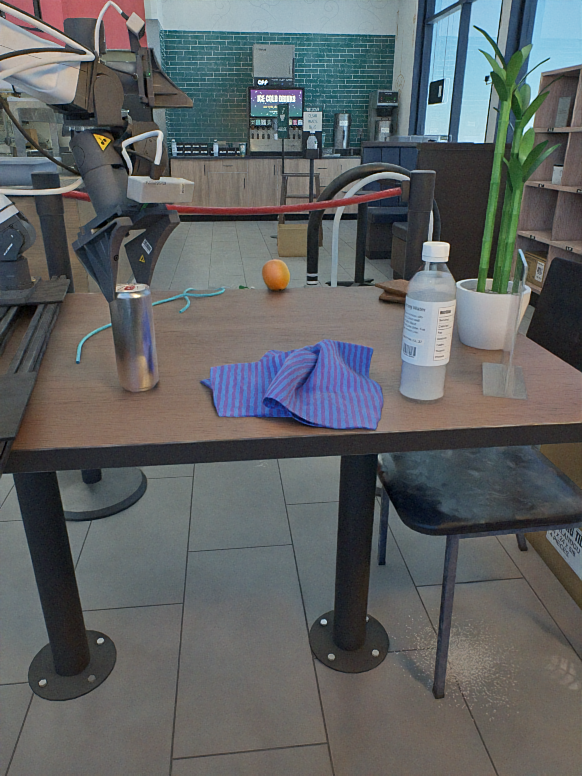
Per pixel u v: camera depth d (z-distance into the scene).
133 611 1.454
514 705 1.216
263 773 1.084
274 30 8.031
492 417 0.754
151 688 1.251
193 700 1.225
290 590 1.523
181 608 1.464
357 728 1.167
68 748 1.128
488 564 1.618
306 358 0.828
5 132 7.643
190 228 7.638
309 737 1.149
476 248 4.371
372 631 1.390
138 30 1.045
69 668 1.263
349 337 1.057
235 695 1.236
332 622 1.415
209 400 0.801
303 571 1.590
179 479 2.018
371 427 0.721
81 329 1.097
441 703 1.219
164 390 0.832
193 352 0.980
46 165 3.143
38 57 0.649
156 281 4.806
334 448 0.719
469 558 1.641
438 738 1.148
